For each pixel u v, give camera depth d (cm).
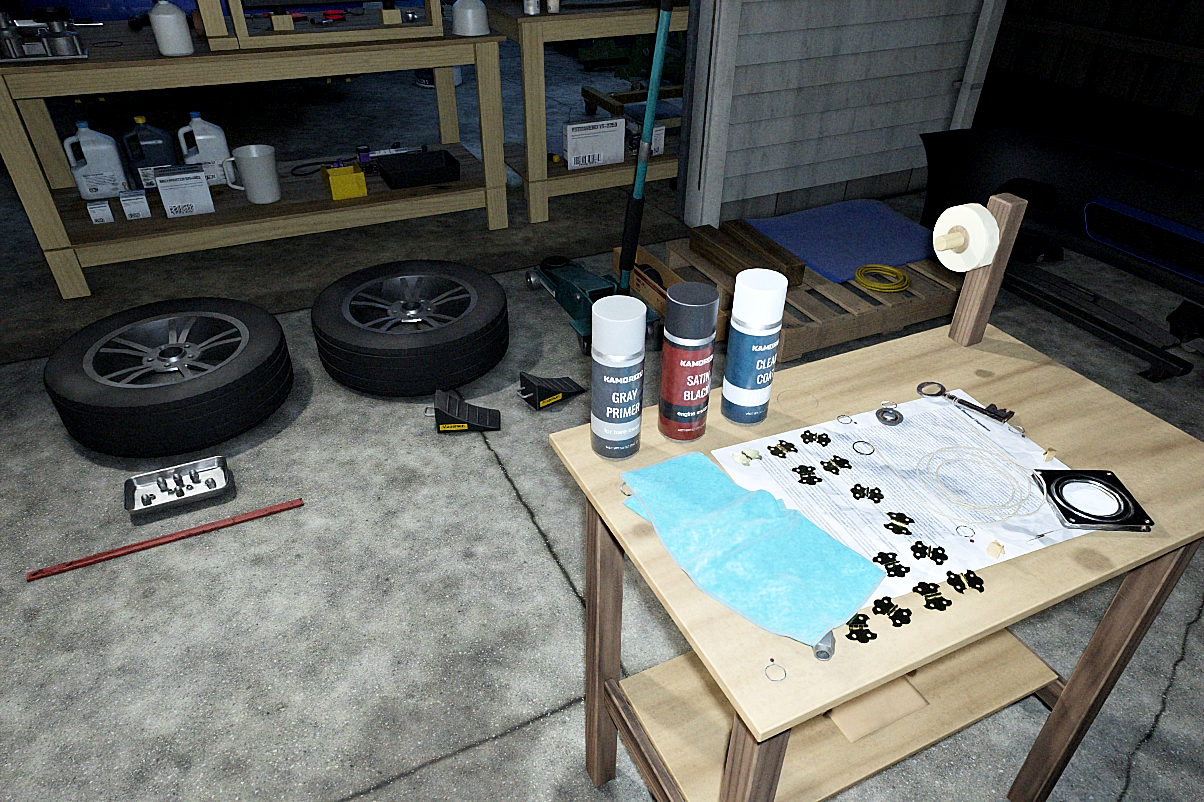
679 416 106.2
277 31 297.5
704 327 98.8
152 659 172.8
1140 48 536.5
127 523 206.2
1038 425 113.7
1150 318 304.0
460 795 149.2
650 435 110.4
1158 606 117.3
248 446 232.6
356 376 250.1
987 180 367.6
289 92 546.9
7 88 264.2
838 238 329.9
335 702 164.6
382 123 493.9
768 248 299.8
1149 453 108.9
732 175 354.9
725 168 351.7
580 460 105.7
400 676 169.8
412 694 166.3
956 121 390.4
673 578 89.0
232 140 460.5
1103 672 125.0
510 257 340.3
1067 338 291.0
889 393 119.8
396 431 239.5
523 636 178.7
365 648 175.5
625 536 94.2
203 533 203.6
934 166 361.2
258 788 149.9
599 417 102.2
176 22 273.4
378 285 279.0
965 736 160.8
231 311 257.4
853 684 78.3
